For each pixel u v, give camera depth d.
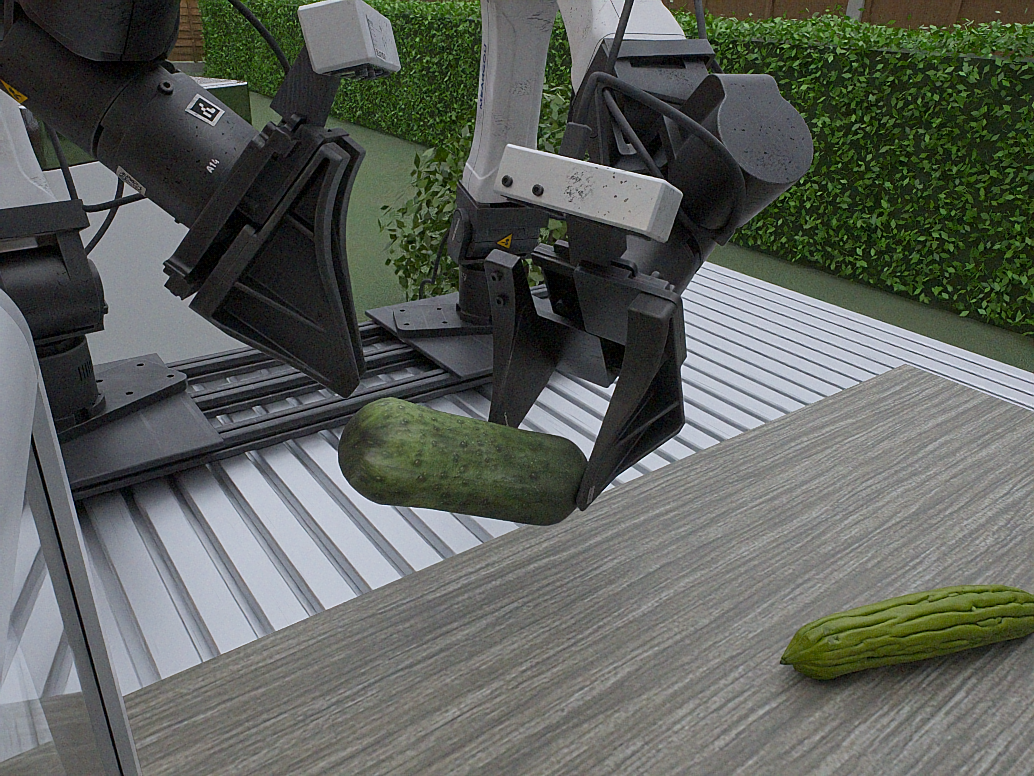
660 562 0.529
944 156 3.506
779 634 0.472
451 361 0.748
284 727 0.397
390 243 2.783
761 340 0.906
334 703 0.412
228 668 0.430
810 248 4.116
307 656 0.440
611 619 0.477
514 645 0.455
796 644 0.434
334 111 8.518
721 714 0.416
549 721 0.407
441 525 0.557
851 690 0.435
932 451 0.682
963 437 0.708
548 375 0.487
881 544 0.558
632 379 0.396
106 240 1.712
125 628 0.470
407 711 0.409
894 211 3.793
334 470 0.615
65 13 0.291
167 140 0.335
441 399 0.732
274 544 0.533
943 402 0.771
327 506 0.571
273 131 0.325
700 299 1.019
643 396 0.425
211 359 0.743
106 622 0.458
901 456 0.672
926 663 0.456
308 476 0.606
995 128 3.353
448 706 0.413
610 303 0.404
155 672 0.428
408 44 6.890
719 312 0.987
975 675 0.449
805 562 0.535
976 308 3.586
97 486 0.569
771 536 0.561
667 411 0.425
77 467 0.557
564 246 0.412
